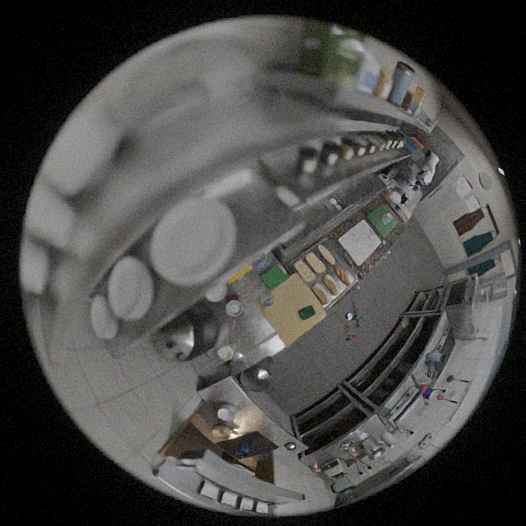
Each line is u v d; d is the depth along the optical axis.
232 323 0.902
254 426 0.580
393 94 0.163
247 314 0.921
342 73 0.101
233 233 0.383
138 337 0.333
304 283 0.979
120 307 0.303
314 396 1.454
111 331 0.293
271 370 1.568
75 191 0.067
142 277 0.329
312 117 0.129
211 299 0.923
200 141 0.107
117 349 0.308
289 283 0.978
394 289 1.855
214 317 0.909
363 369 1.405
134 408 0.226
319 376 1.540
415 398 0.516
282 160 0.447
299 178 0.422
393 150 0.570
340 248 1.076
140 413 0.230
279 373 1.558
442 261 1.975
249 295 0.953
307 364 1.591
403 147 0.629
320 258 1.048
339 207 1.045
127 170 0.103
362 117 0.438
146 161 0.104
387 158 0.519
